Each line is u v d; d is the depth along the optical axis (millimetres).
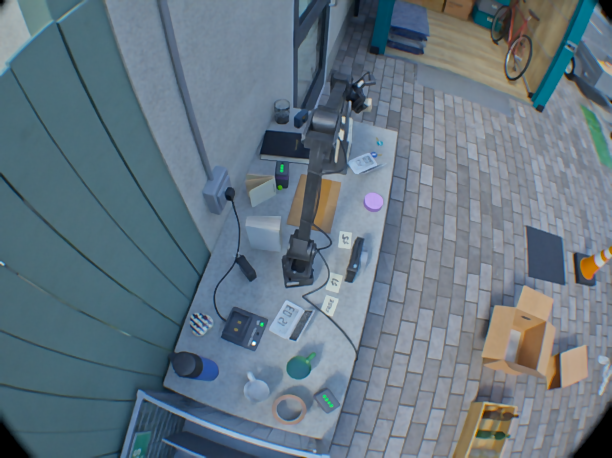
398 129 2625
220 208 1069
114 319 652
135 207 671
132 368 748
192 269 1077
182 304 1037
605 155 2719
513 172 2456
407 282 1978
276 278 1153
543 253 2065
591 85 3621
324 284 1098
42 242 403
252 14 934
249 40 988
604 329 1693
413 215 2215
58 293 454
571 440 1265
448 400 1590
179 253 952
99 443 573
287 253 1022
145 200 706
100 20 382
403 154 2487
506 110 2867
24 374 350
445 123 2698
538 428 1392
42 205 388
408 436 1490
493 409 1496
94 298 568
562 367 1449
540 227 2187
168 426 1057
